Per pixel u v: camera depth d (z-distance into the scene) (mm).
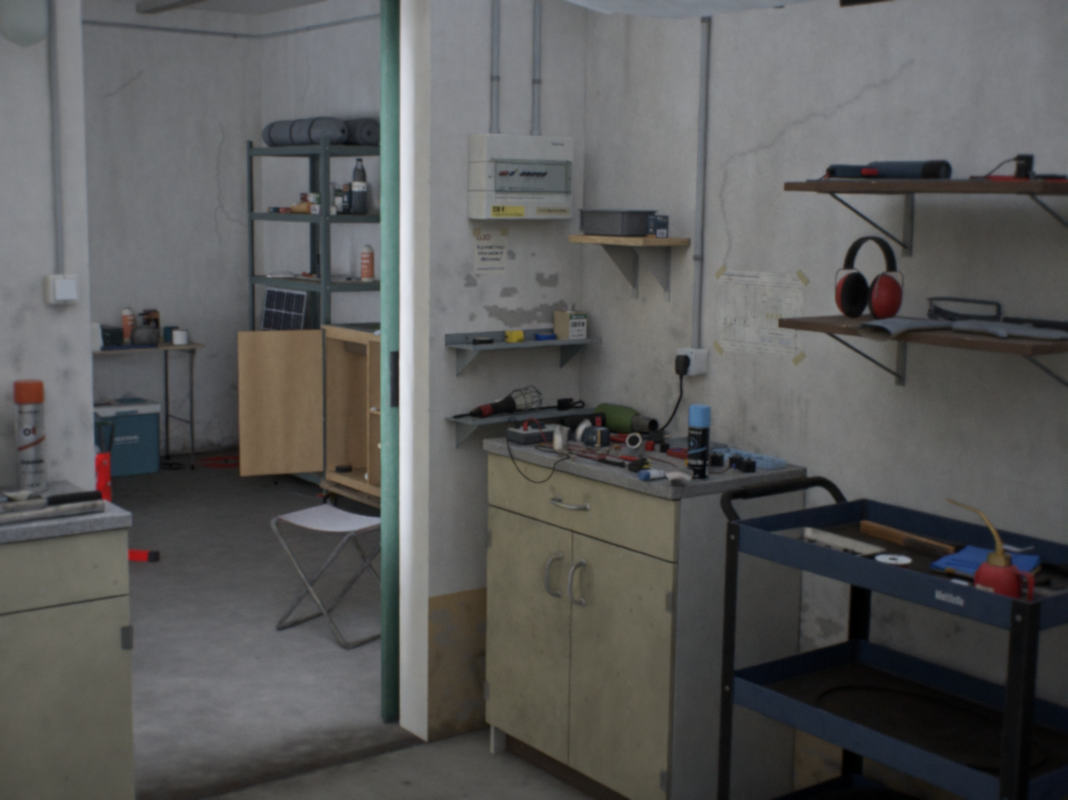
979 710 2959
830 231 3312
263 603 5279
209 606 5231
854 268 3083
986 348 2604
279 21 8031
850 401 3301
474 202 3784
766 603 3399
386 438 3959
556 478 3528
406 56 3781
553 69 3928
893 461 3212
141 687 4366
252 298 7668
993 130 2937
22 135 3099
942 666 3072
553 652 3592
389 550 4010
